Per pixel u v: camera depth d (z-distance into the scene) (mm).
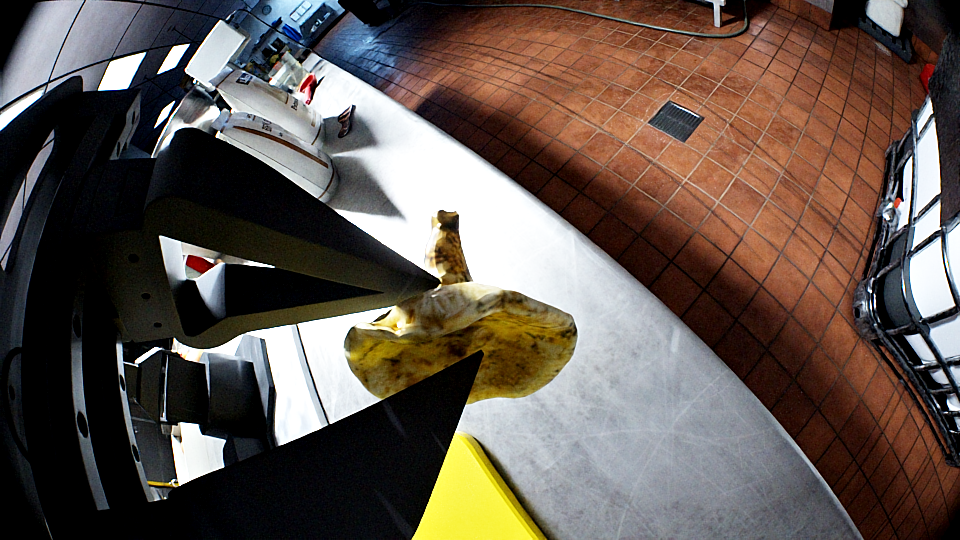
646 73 1259
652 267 1010
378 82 2698
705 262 919
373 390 82
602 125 1288
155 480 1224
